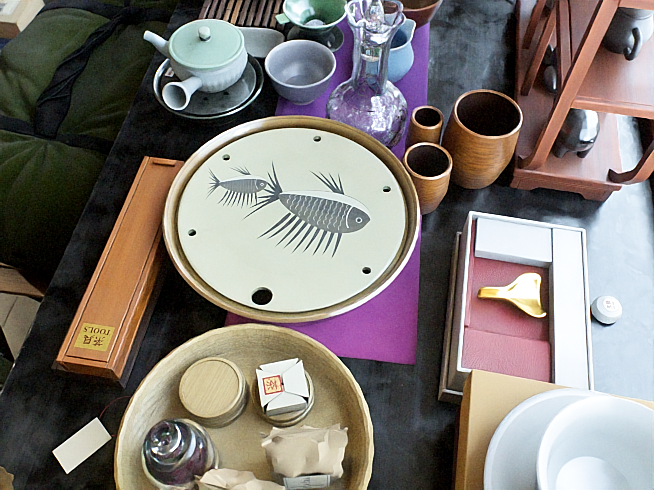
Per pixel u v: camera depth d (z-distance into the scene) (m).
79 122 0.962
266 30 0.773
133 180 0.656
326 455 0.394
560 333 0.490
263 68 0.758
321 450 0.386
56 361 0.514
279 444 0.381
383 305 0.572
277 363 0.471
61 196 0.876
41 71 0.982
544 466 0.341
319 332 0.556
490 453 0.381
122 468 0.430
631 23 0.495
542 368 0.479
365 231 0.548
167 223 0.542
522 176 0.629
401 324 0.561
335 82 0.743
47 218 0.878
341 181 0.581
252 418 0.478
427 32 0.799
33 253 0.929
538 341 0.493
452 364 0.498
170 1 1.102
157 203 0.578
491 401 0.422
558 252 0.534
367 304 0.573
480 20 0.815
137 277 0.533
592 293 0.583
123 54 1.031
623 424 0.363
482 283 0.531
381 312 0.568
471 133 0.584
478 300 0.522
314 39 0.753
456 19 0.816
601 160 0.630
